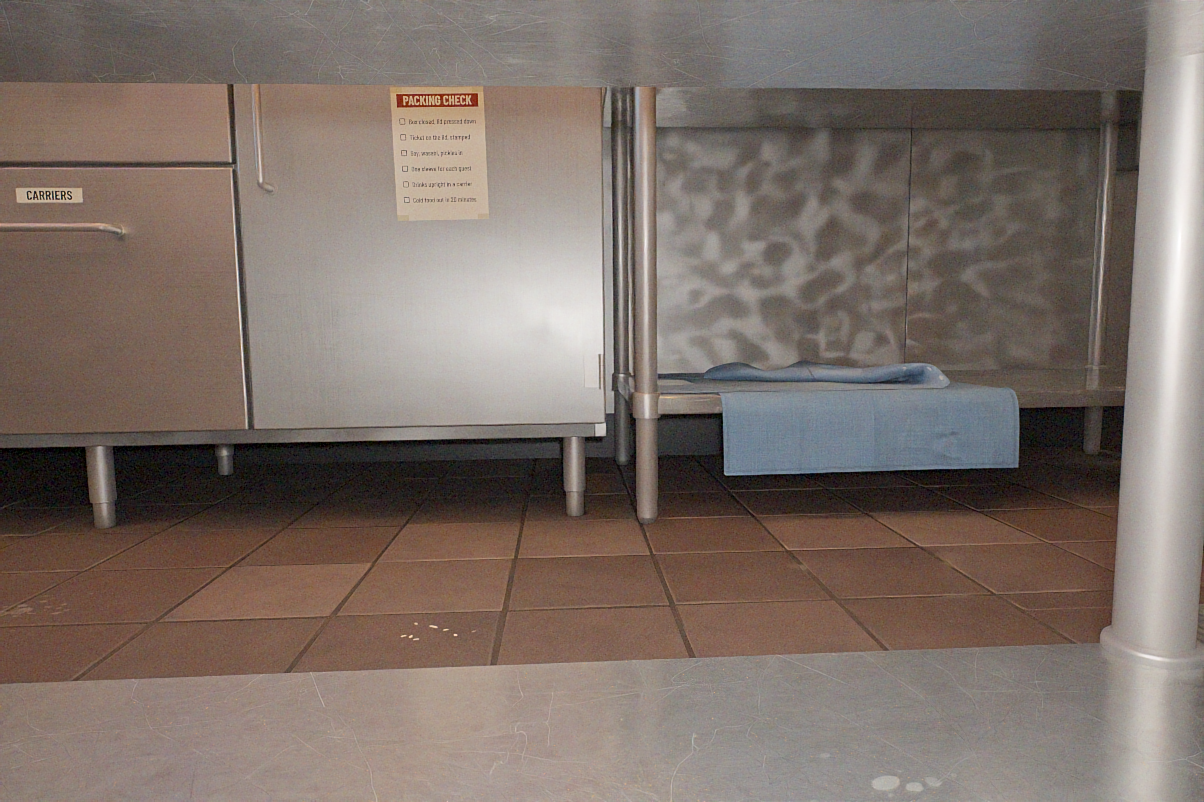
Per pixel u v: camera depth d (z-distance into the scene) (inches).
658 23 12.67
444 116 47.88
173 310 48.12
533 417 50.21
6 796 11.66
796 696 14.50
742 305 74.99
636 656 30.88
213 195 47.55
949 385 56.28
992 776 11.88
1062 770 12.02
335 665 30.26
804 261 74.91
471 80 15.49
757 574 40.75
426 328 49.19
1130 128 73.34
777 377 60.63
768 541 46.84
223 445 69.65
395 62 14.39
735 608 35.83
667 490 61.63
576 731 13.34
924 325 76.32
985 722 13.49
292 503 58.68
